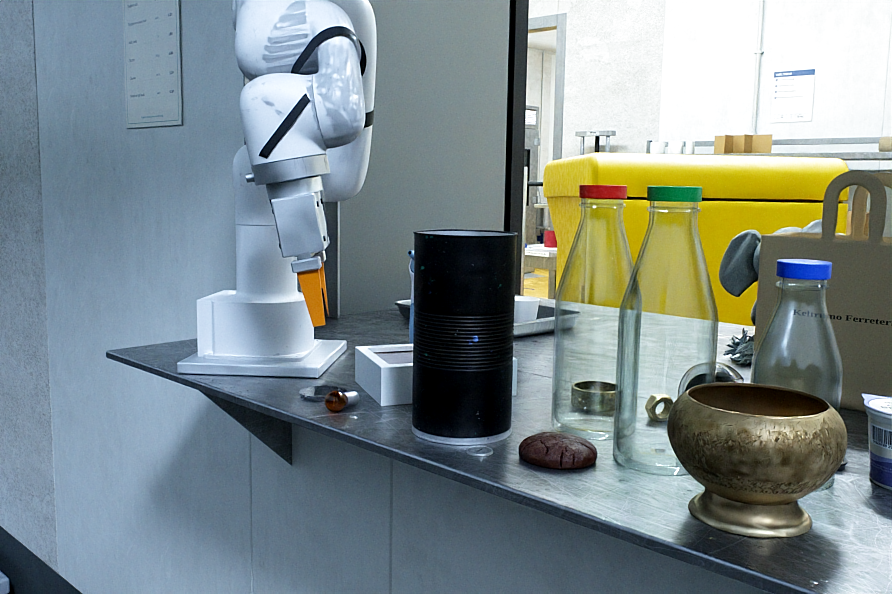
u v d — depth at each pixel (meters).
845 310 0.942
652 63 4.806
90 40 1.686
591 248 2.514
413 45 1.639
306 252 0.837
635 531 0.605
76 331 1.853
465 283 0.774
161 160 1.526
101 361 1.775
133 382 1.679
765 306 0.998
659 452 0.783
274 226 1.085
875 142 3.950
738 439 0.575
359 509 1.210
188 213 1.475
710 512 0.623
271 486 1.364
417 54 1.649
